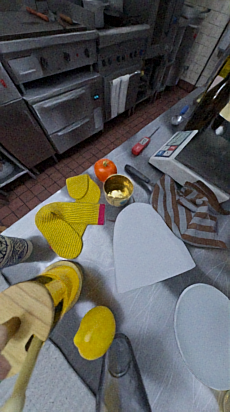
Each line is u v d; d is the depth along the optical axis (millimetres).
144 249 257
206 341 207
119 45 1094
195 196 319
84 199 298
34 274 226
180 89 2695
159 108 2245
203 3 1827
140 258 248
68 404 163
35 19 835
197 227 270
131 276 233
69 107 1064
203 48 2119
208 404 181
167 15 1257
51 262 237
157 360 195
